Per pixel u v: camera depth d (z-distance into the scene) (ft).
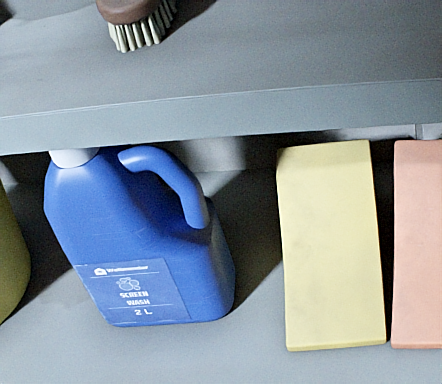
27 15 1.724
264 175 2.834
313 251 2.298
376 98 1.225
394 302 2.165
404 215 2.228
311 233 2.306
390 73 1.208
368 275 2.233
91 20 1.606
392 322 2.138
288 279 2.290
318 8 1.419
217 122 1.321
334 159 2.331
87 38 1.544
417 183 2.224
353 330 2.157
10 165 3.075
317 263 2.286
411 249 2.211
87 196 1.977
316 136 2.702
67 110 1.351
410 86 1.194
